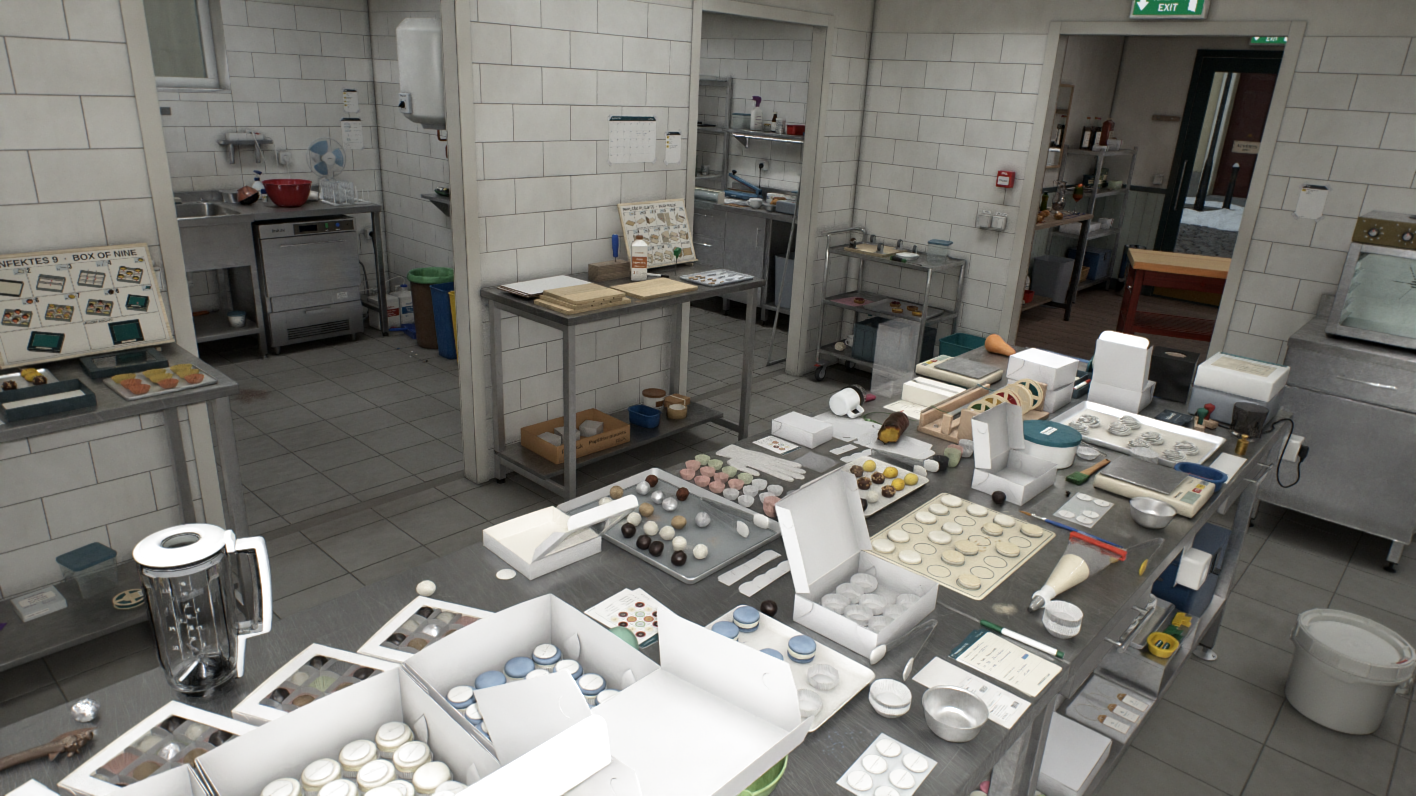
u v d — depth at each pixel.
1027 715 1.343
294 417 4.606
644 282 3.915
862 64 5.296
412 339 6.010
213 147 5.505
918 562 1.738
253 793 1.092
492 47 3.463
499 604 1.538
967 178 5.070
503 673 1.336
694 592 1.605
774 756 0.994
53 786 1.111
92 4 2.505
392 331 6.164
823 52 5.006
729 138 7.292
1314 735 2.664
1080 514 1.984
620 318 4.369
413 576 1.608
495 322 3.738
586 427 4.122
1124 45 8.249
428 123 5.152
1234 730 2.667
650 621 1.510
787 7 4.674
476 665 1.316
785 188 7.015
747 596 1.601
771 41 6.798
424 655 1.241
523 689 0.952
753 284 4.120
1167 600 2.661
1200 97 7.920
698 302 7.415
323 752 1.151
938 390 2.604
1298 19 3.873
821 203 5.362
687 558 1.709
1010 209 4.938
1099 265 8.409
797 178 6.915
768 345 6.312
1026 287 7.530
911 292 5.483
